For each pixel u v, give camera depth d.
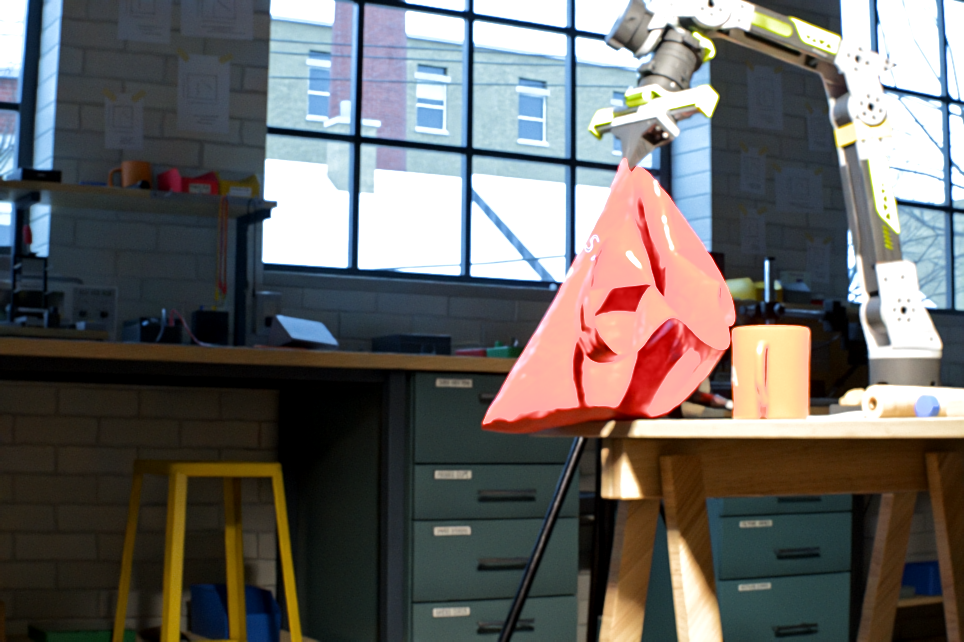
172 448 4.131
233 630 3.767
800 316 4.536
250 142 4.290
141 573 4.066
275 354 3.466
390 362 3.603
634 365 1.795
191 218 4.194
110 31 4.105
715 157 5.077
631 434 1.771
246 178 4.126
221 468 3.452
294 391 4.184
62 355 3.237
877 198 1.984
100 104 4.083
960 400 1.438
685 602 1.752
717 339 1.748
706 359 1.717
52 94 4.048
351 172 4.691
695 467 1.806
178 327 3.440
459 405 3.721
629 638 1.894
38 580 3.926
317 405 4.135
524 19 5.009
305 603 4.154
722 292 1.873
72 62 4.049
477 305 4.611
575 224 5.056
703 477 1.844
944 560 1.966
